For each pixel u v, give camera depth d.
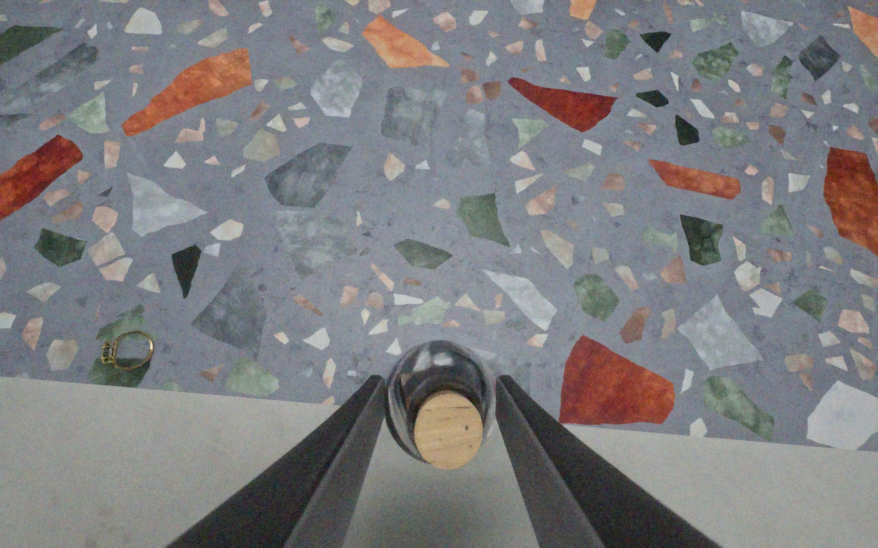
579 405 0.167
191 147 0.185
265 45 0.204
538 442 0.057
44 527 0.143
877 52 0.237
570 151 0.201
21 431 0.150
